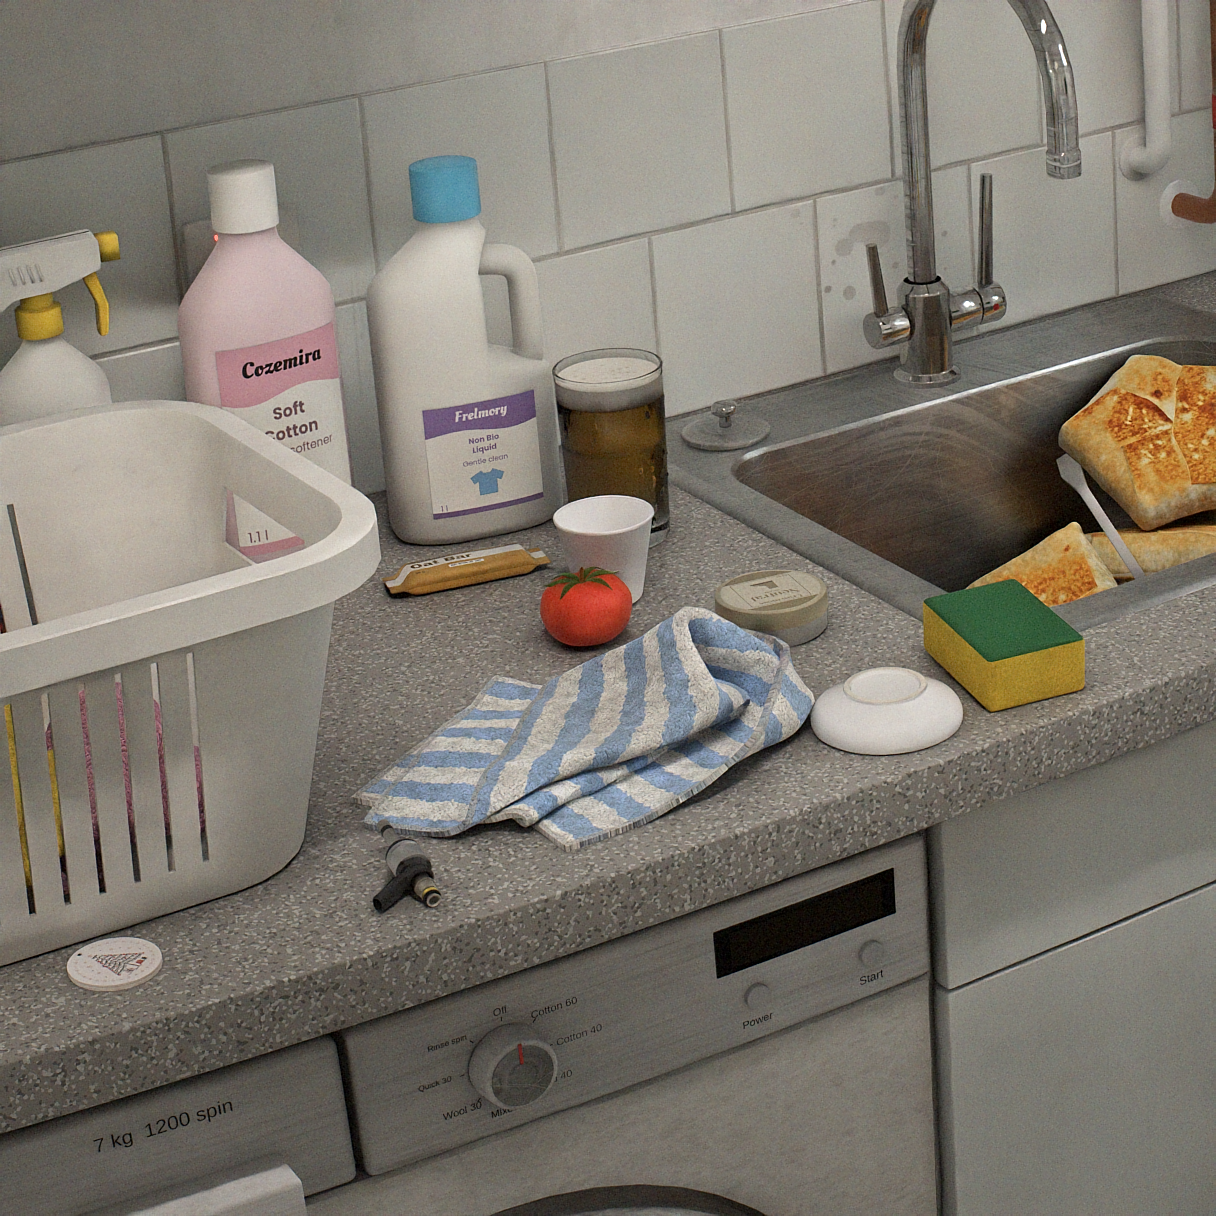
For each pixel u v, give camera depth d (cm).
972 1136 167.5
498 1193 150.7
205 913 142.9
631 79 209.5
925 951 163.7
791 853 151.2
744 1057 158.3
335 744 162.6
